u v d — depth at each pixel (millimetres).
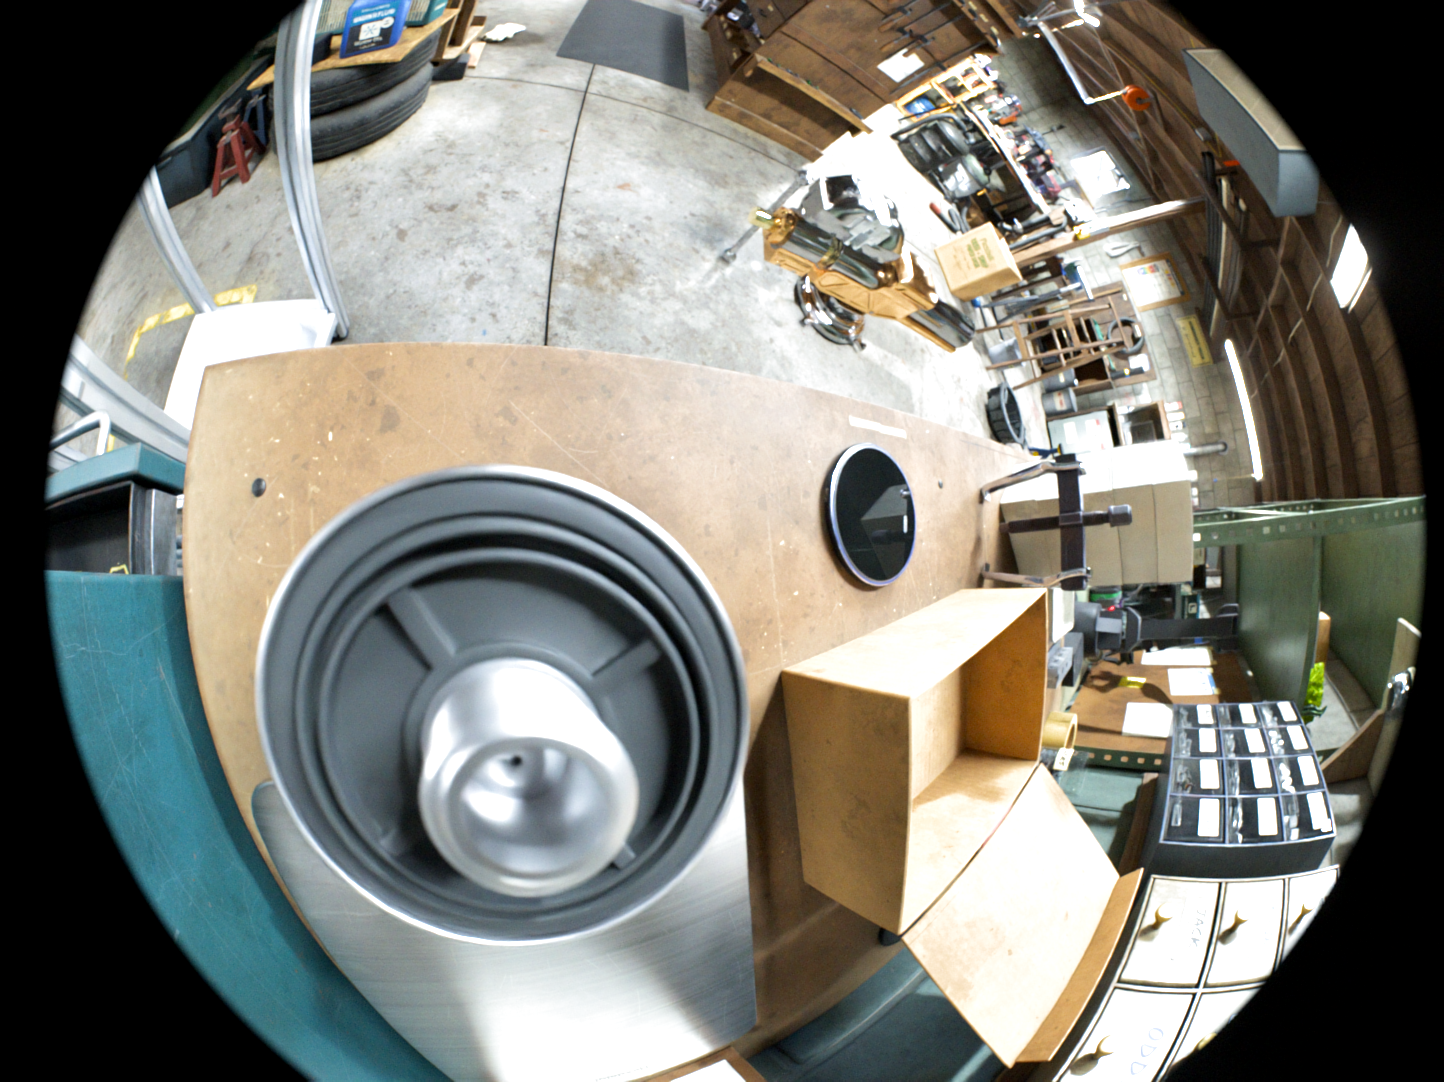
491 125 809
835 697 196
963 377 2380
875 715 176
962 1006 117
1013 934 159
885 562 279
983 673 343
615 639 61
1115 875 195
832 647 255
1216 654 693
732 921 166
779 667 230
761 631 225
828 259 1247
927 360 2098
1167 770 302
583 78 988
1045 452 3041
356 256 639
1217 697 510
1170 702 610
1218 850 124
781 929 218
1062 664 515
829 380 1578
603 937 128
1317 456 705
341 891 70
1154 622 603
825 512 255
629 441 190
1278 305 704
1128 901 150
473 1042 70
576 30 926
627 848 55
